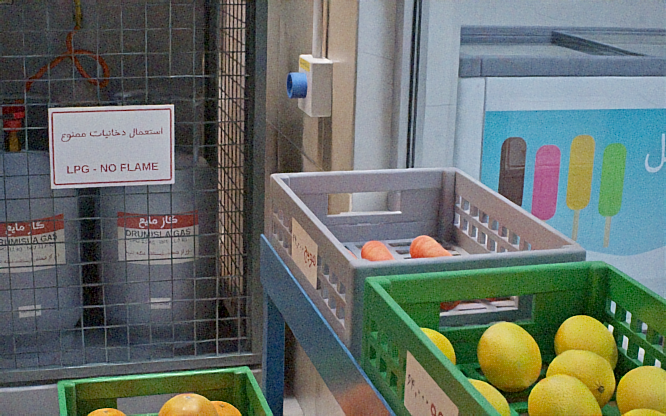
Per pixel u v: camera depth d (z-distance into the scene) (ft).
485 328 3.325
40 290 7.788
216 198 7.534
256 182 7.551
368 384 3.113
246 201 7.703
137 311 8.066
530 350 3.092
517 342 3.099
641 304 3.144
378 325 3.068
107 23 8.988
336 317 3.498
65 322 8.014
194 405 4.010
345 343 3.402
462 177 4.450
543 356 3.402
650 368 2.884
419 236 4.252
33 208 7.617
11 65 8.860
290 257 4.085
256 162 7.512
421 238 4.234
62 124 7.057
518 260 3.436
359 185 4.453
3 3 8.447
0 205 7.551
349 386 3.307
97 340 8.368
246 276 7.836
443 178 4.535
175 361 7.750
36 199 7.640
